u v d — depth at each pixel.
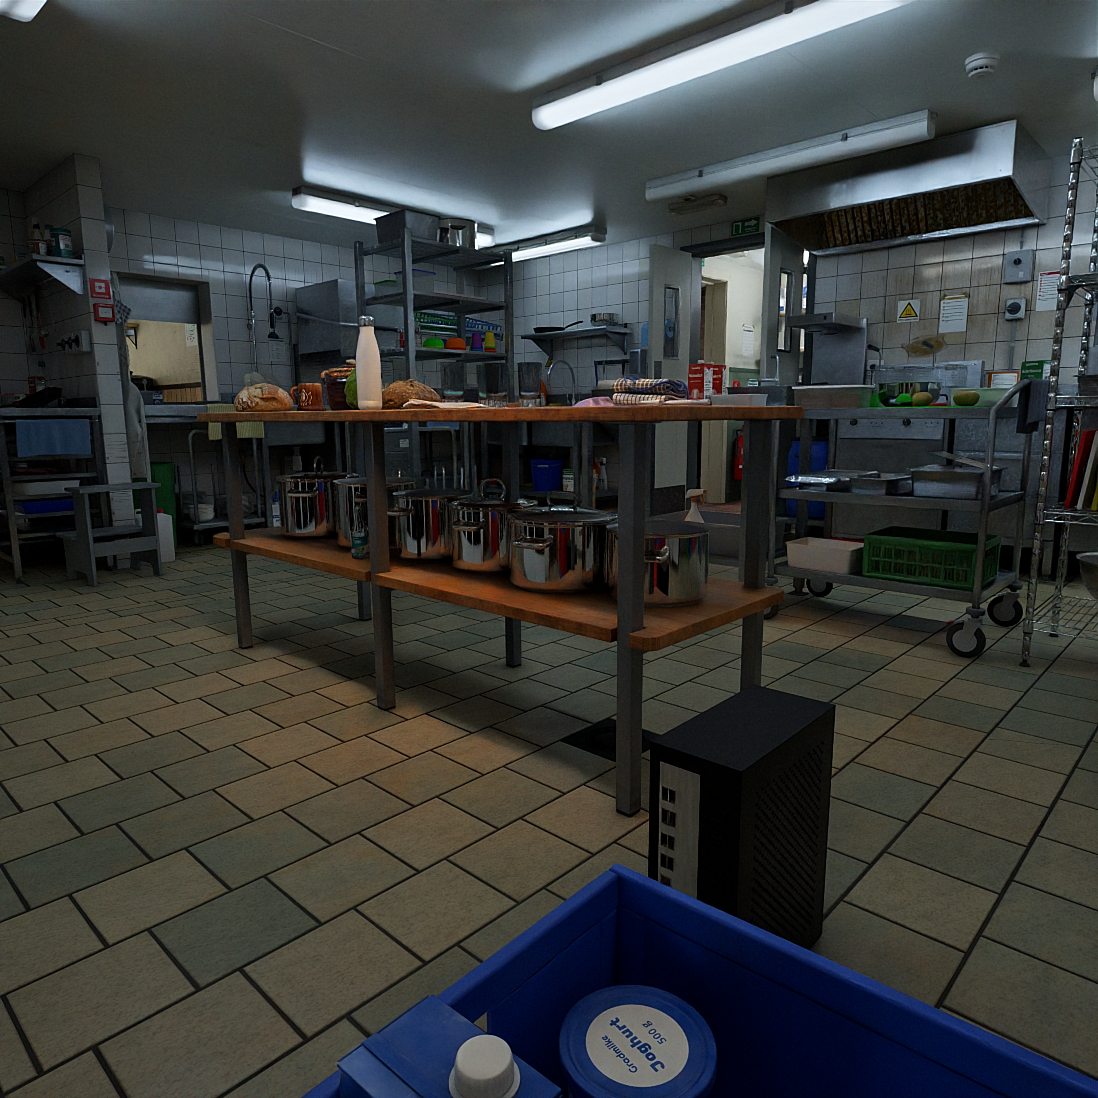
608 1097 0.428
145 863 1.478
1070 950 1.217
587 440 3.699
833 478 2.962
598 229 5.609
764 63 3.018
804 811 1.142
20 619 3.279
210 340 5.604
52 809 1.682
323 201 4.674
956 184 3.784
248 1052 1.034
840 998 0.458
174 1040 1.055
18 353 4.719
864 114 3.540
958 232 4.413
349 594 3.693
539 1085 0.343
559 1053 0.459
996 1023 1.073
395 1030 0.374
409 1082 0.344
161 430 5.375
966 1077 0.416
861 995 0.449
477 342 4.647
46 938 1.264
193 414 4.843
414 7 2.583
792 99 3.367
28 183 4.476
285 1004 1.119
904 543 2.797
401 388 2.270
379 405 2.224
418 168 4.270
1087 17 2.678
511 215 5.294
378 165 4.213
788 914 1.143
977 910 1.317
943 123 3.659
